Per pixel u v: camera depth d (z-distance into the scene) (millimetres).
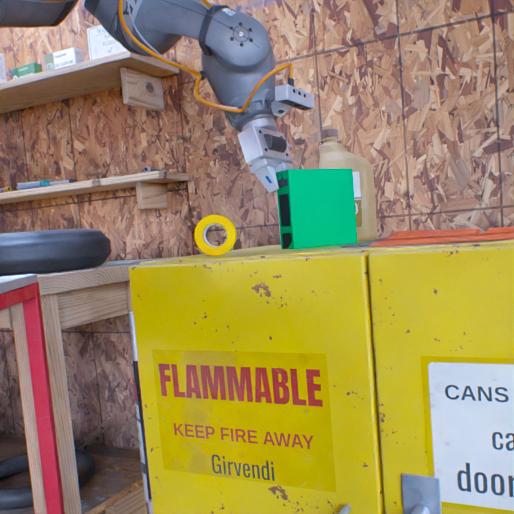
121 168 1741
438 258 739
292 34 1464
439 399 757
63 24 1778
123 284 1487
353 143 1426
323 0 1420
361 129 1414
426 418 767
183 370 929
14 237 1254
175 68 1598
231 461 908
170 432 954
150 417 969
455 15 1295
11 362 2040
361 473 816
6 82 1629
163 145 1668
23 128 1895
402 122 1370
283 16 1469
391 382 783
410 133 1365
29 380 1188
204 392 916
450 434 755
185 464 947
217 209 1612
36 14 1073
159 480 975
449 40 1306
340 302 802
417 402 770
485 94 1286
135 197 1730
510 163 1279
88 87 1688
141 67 1533
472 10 1279
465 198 1327
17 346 1193
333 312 808
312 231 1046
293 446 857
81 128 1791
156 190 1637
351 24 1397
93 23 1728
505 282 707
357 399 807
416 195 1374
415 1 1328
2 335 2045
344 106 1426
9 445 1861
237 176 1574
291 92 1003
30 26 1096
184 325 919
